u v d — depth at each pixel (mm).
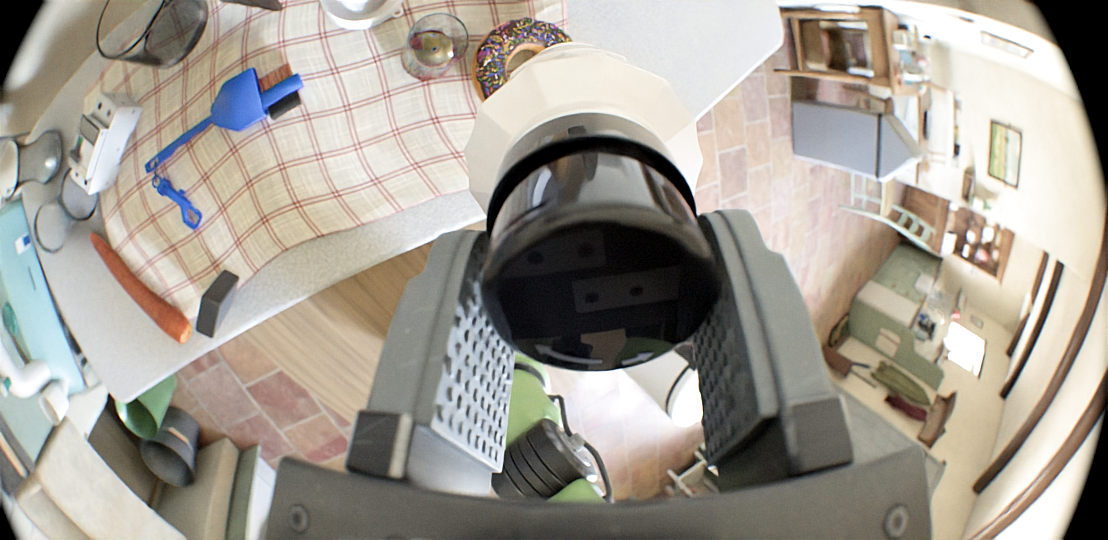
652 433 2290
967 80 901
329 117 256
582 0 294
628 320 65
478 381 73
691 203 72
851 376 3026
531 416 337
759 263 57
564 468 280
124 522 344
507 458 301
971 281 2673
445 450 61
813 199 2111
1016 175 772
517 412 340
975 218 2289
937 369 2242
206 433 1067
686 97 388
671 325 66
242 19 176
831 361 3110
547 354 74
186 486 870
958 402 1986
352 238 310
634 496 2633
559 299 61
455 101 296
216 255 251
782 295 52
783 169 1836
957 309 2745
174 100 174
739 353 53
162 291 231
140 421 729
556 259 55
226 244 253
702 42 363
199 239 236
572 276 57
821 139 1571
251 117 213
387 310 482
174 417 909
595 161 59
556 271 57
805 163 1921
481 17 269
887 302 2964
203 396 1020
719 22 359
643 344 70
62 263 139
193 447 929
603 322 65
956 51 859
